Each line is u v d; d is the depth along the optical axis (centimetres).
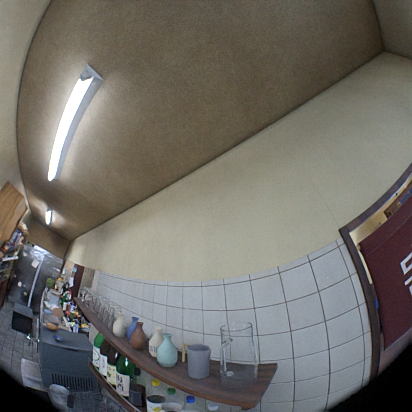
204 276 43.7
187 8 36.2
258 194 53.8
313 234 29.6
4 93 29.0
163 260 61.4
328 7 20.9
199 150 85.7
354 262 14.6
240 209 55.1
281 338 12.9
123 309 47.9
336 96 47.4
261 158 64.5
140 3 32.4
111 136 76.9
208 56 51.6
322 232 27.8
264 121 72.8
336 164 35.2
